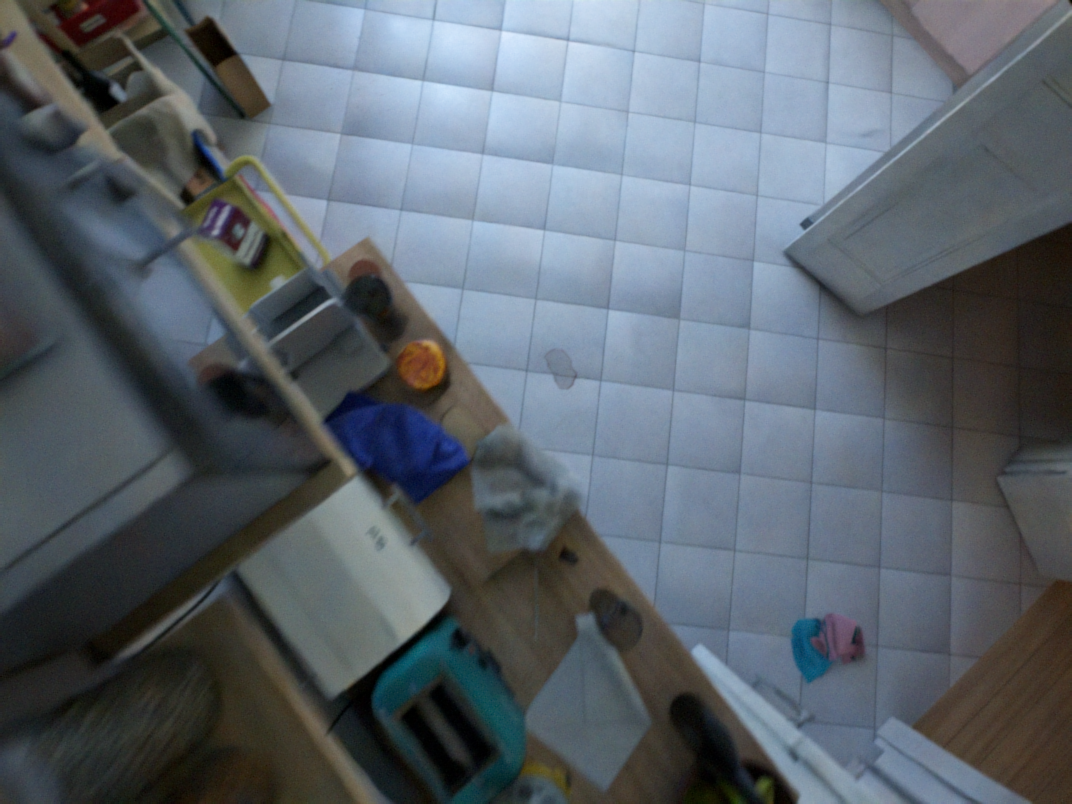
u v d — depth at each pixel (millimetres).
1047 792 1900
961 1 2037
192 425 381
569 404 2007
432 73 2166
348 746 902
